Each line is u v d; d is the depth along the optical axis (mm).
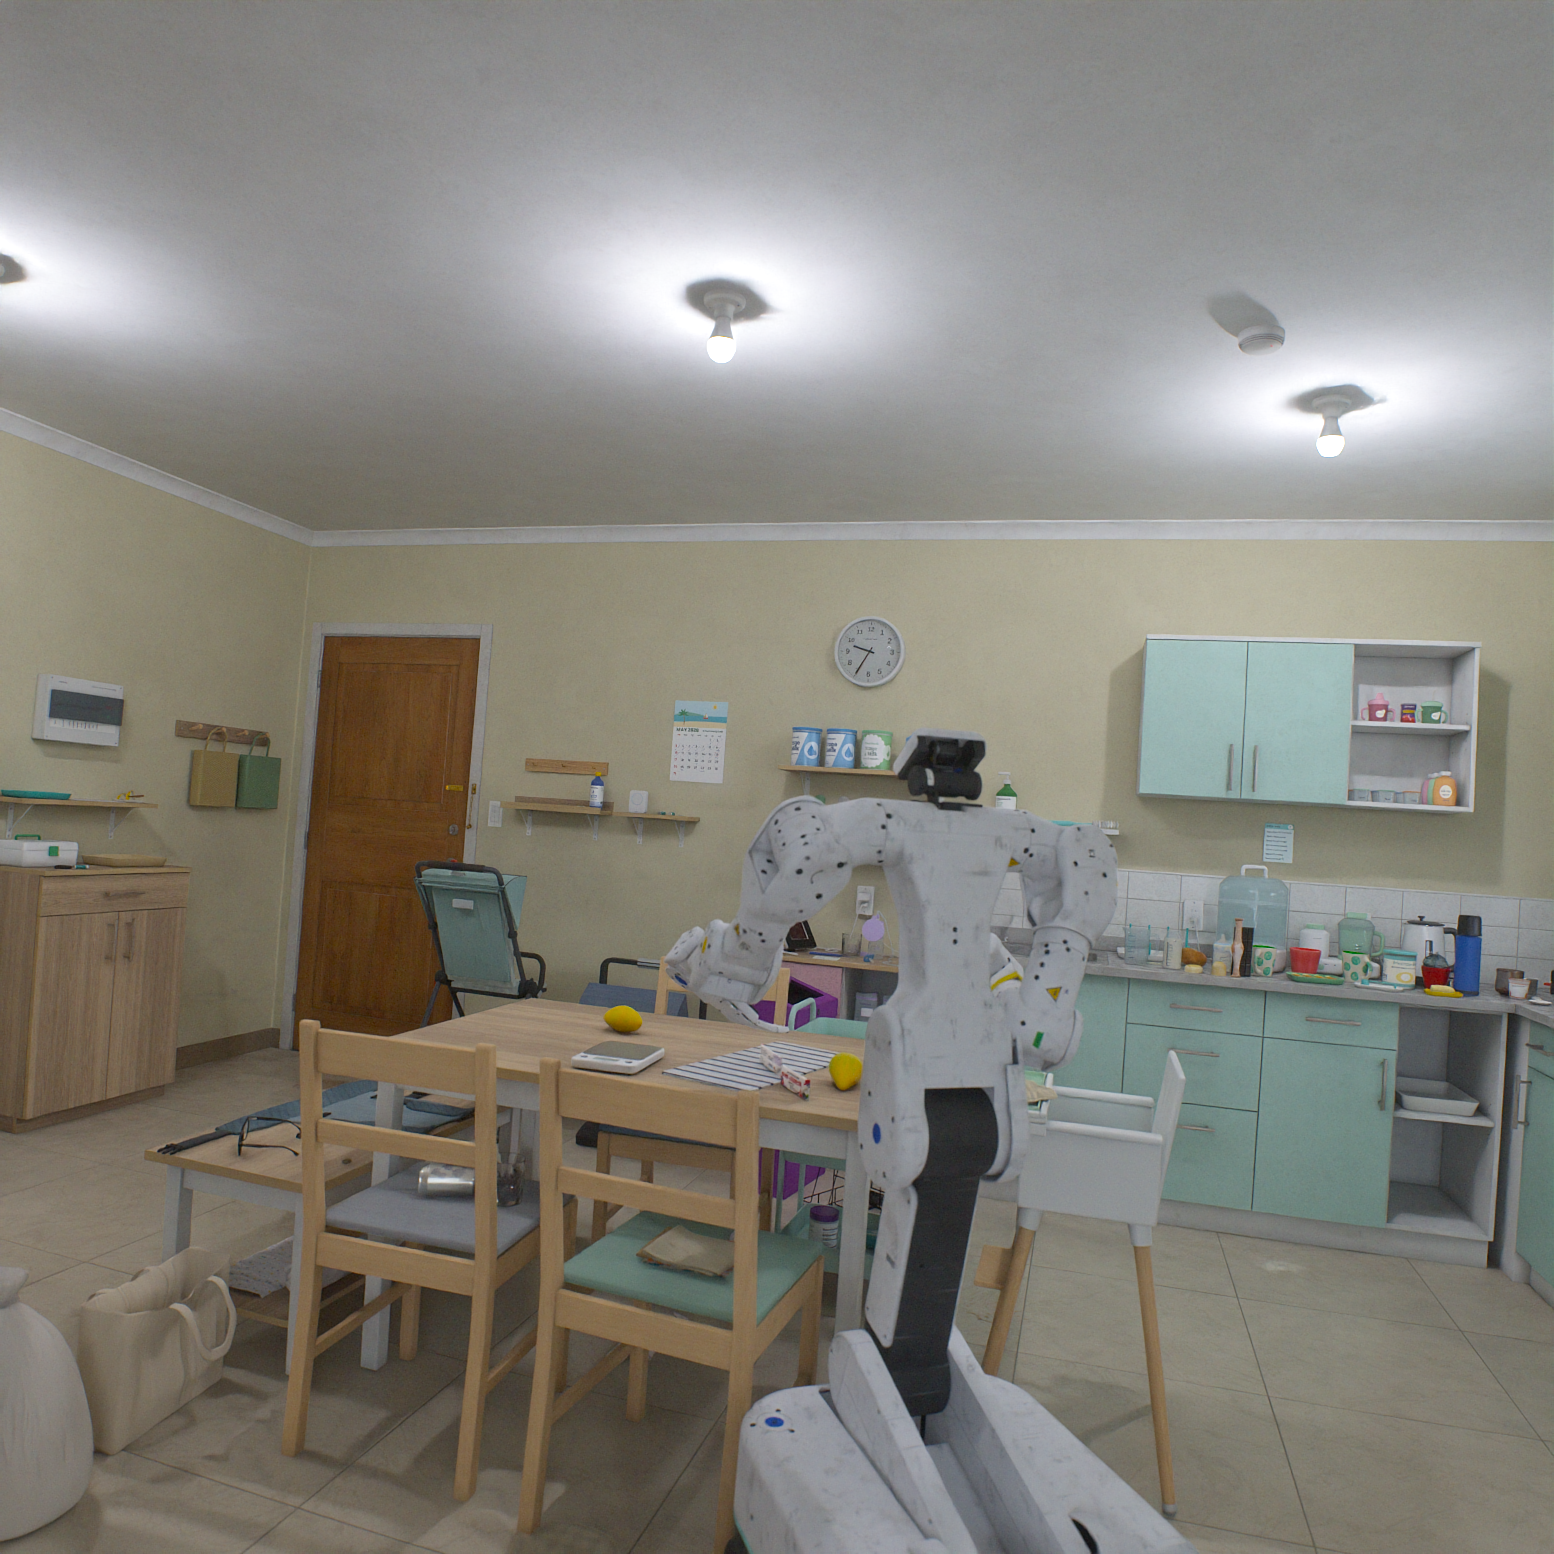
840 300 2670
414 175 2230
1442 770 4006
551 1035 2684
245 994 5222
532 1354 2550
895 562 4642
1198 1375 2647
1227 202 2129
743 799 4775
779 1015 3290
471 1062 2006
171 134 2116
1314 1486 2183
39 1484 1755
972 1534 1512
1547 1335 2949
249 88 1962
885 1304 1656
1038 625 4461
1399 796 4043
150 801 4623
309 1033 2072
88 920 3981
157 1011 4311
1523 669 3952
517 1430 2226
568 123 2028
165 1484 1941
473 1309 2022
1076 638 4415
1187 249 2315
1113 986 3772
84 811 4309
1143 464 3676
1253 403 3098
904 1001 1641
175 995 4396
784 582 4776
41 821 4125
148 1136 3888
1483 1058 3583
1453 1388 2625
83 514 4223
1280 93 1798
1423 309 2477
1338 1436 2383
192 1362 2215
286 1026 5367
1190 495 3963
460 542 5236
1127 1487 1533
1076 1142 2213
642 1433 2251
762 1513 1523
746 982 1863
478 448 3985
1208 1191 3648
